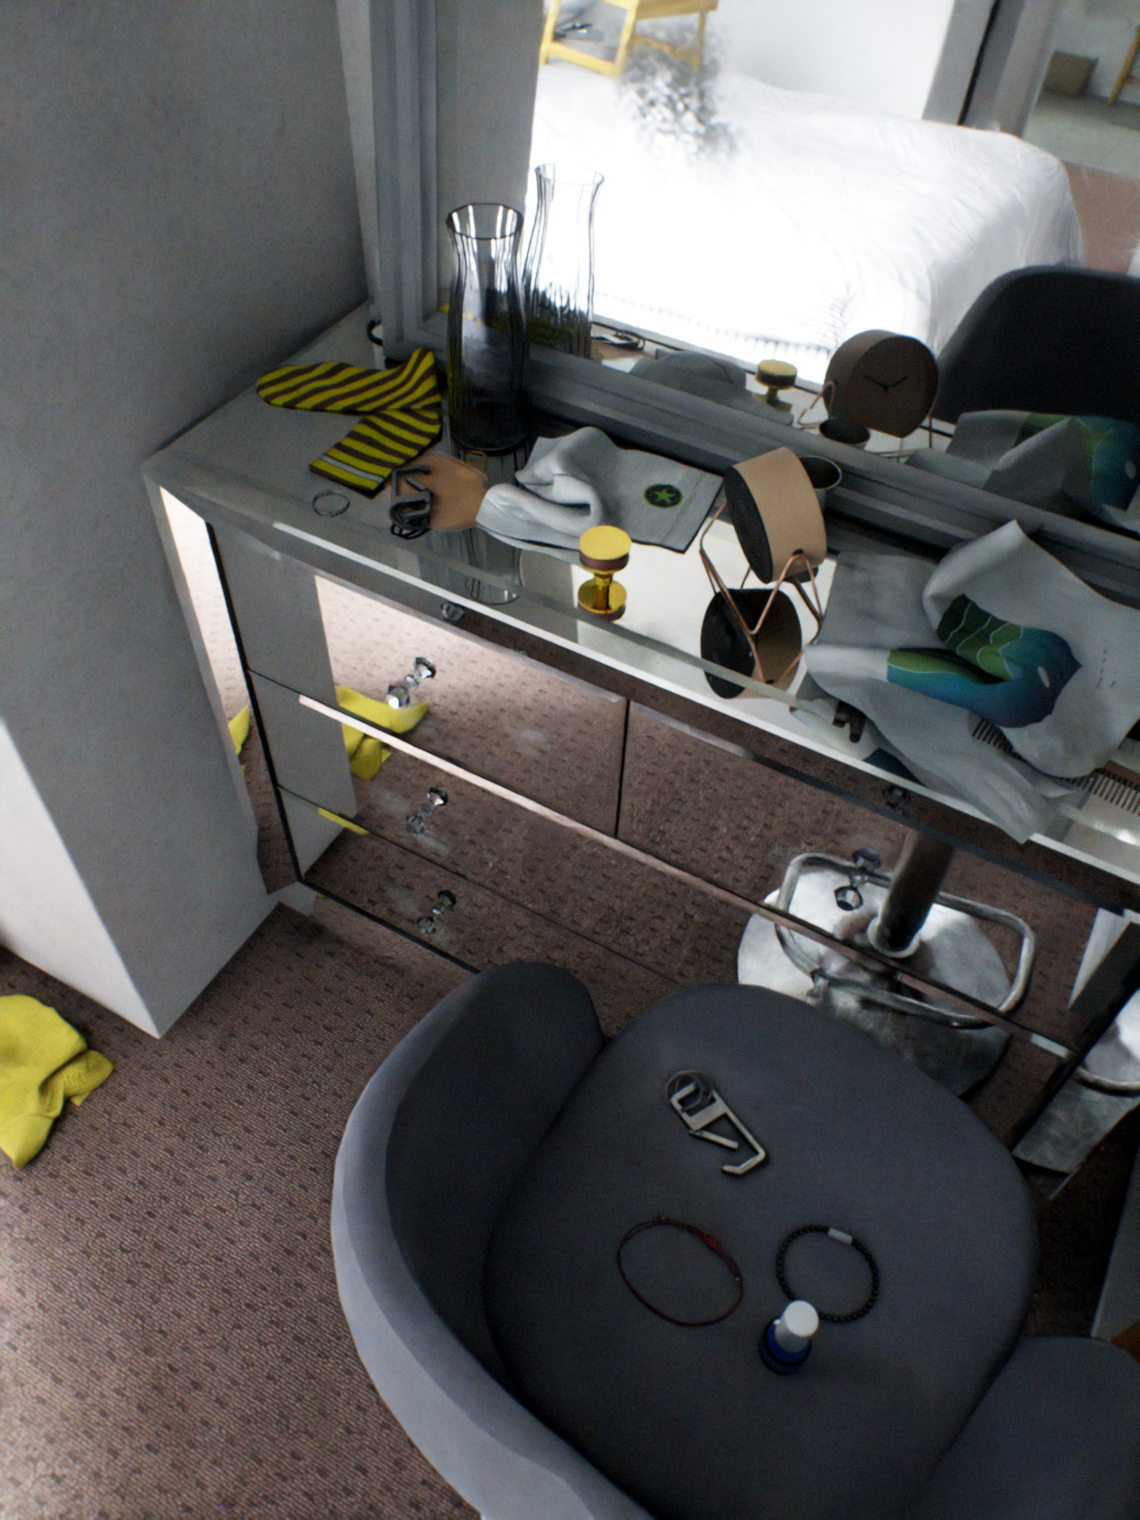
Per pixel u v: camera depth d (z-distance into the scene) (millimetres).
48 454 1054
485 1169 826
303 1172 1503
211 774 1476
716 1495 728
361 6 1137
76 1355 1359
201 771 1454
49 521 1085
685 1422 750
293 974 1687
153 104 1006
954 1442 753
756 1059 912
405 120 1066
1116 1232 1484
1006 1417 747
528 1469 548
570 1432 752
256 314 1220
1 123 892
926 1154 868
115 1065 1589
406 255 1151
